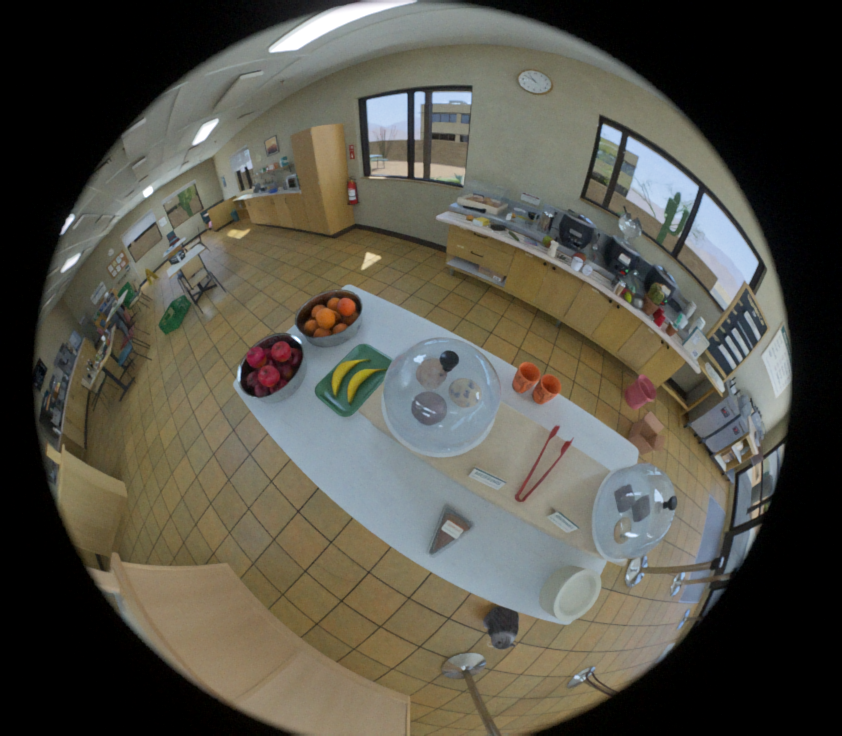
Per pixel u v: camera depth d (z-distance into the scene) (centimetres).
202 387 178.3
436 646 76.5
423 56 65.4
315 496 135.0
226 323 227.4
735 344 55.9
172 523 100.8
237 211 473.9
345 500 57.9
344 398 74.8
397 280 254.9
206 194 445.3
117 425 138.5
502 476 50.4
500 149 144.7
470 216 170.2
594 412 165.5
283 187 320.5
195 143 125.5
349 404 72.0
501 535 51.9
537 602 38.3
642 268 135.6
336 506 132.3
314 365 82.2
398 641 79.4
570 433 67.3
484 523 54.2
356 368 81.1
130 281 341.6
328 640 75.3
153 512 99.1
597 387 179.0
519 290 211.7
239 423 160.7
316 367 81.7
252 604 76.2
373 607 94.9
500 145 140.8
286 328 216.7
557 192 148.6
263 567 101.8
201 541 100.8
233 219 498.3
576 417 70.4
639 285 132.0
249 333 215.5
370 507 57.1
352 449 66.0
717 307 76.9
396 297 237.9
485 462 52.5
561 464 50.9
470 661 64.1
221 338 214.1
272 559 106.6
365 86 120.3
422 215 265.5
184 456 138.3
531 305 236.4
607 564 93.6
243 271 295.3
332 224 304.9
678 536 80.0
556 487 47.8
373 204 290.4
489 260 208.0
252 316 230.4
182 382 181.2
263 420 70.0
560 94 56.2
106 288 239.3
